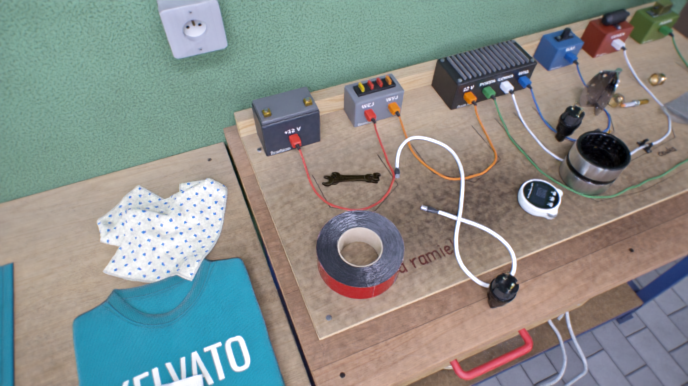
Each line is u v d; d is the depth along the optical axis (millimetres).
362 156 913
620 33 1074
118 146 898
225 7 764
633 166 915
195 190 887
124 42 742
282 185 866
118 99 818
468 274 761
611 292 1540
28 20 661
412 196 858
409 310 739
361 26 906
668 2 1099
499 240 807
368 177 862
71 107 794
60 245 838
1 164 826
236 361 690
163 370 680
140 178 932
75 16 682
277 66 901
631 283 1581
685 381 1532
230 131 960
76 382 701
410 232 812
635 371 1548
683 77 1080
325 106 961
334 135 944
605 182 834
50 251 830
